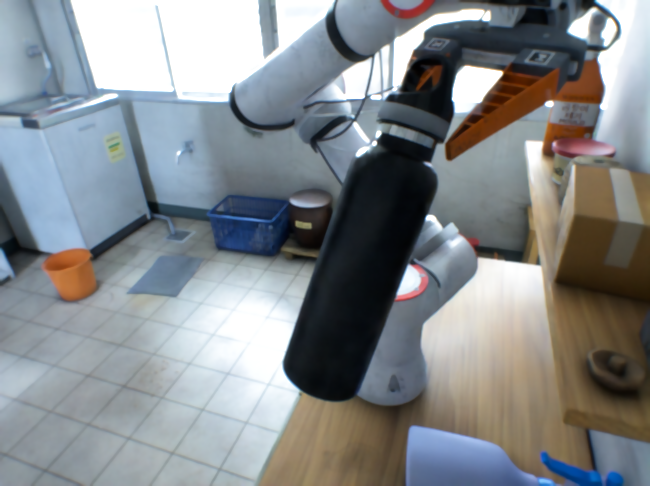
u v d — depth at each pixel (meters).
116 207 2.867
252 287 2.459
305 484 0.612
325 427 0.690
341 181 0.755
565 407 0.342
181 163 3.006
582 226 0.433
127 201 2.952
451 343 0.842
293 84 0.611
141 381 1.886
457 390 0.744
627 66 0.754
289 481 0.617
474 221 2.509
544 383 0.751
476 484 0.539
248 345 2.058
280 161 2.736
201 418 1.713
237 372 1.914
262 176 2.838
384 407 0.719
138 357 2.014
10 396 1.841
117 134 2.788
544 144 0.816
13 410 1.778
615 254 0.432
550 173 0.742
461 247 0.768
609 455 0.585
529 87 0.338
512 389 0.742
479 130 0.338
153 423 1.701
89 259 2.385
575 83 0.743
